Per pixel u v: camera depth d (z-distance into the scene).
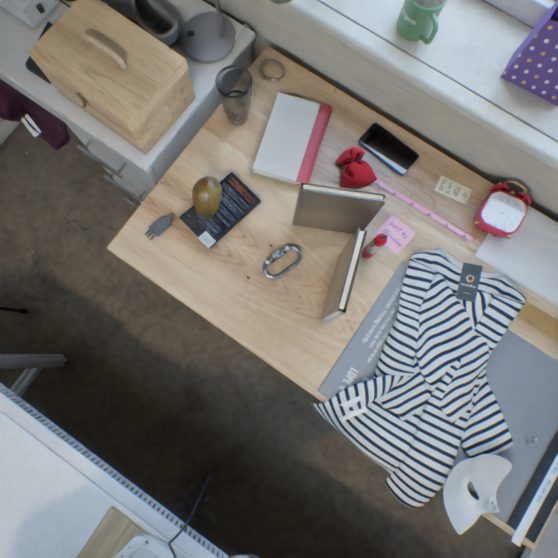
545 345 1.050
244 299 1.069
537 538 0.970
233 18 1.264
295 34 1.161
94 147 1.377
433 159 1.139
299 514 1.668
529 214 1.100
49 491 0.971
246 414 1.736
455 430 0.983
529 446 1.006
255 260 1.087
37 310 1.812
